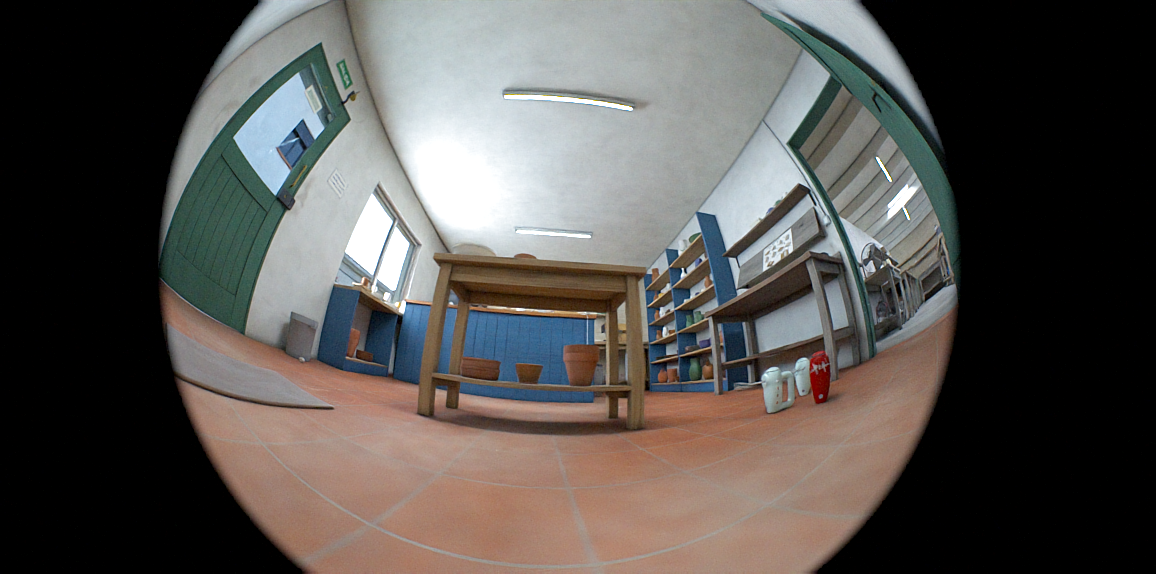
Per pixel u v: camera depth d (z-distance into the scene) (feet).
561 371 7.643
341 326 5.070
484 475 1.203
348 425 1.300
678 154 8.104
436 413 3.025
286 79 1.886
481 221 12.613
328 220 5.128
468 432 2.313
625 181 9.711
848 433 0.524
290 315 3.419
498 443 2.058
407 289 10.726
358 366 5.309
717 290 7.851
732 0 2.515
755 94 5.039
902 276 3.447
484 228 13.200
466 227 13.126
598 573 0.331
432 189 10.286
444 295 3.509
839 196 6.793
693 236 9.744
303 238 4.169
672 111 6.514
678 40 4.280
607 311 4.929
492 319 8.218
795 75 3.561
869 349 2.094
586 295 4.832
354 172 5.943
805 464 0.572
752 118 5.899
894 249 8.214
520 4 3.743
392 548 0.267
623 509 0.806
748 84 4.822
